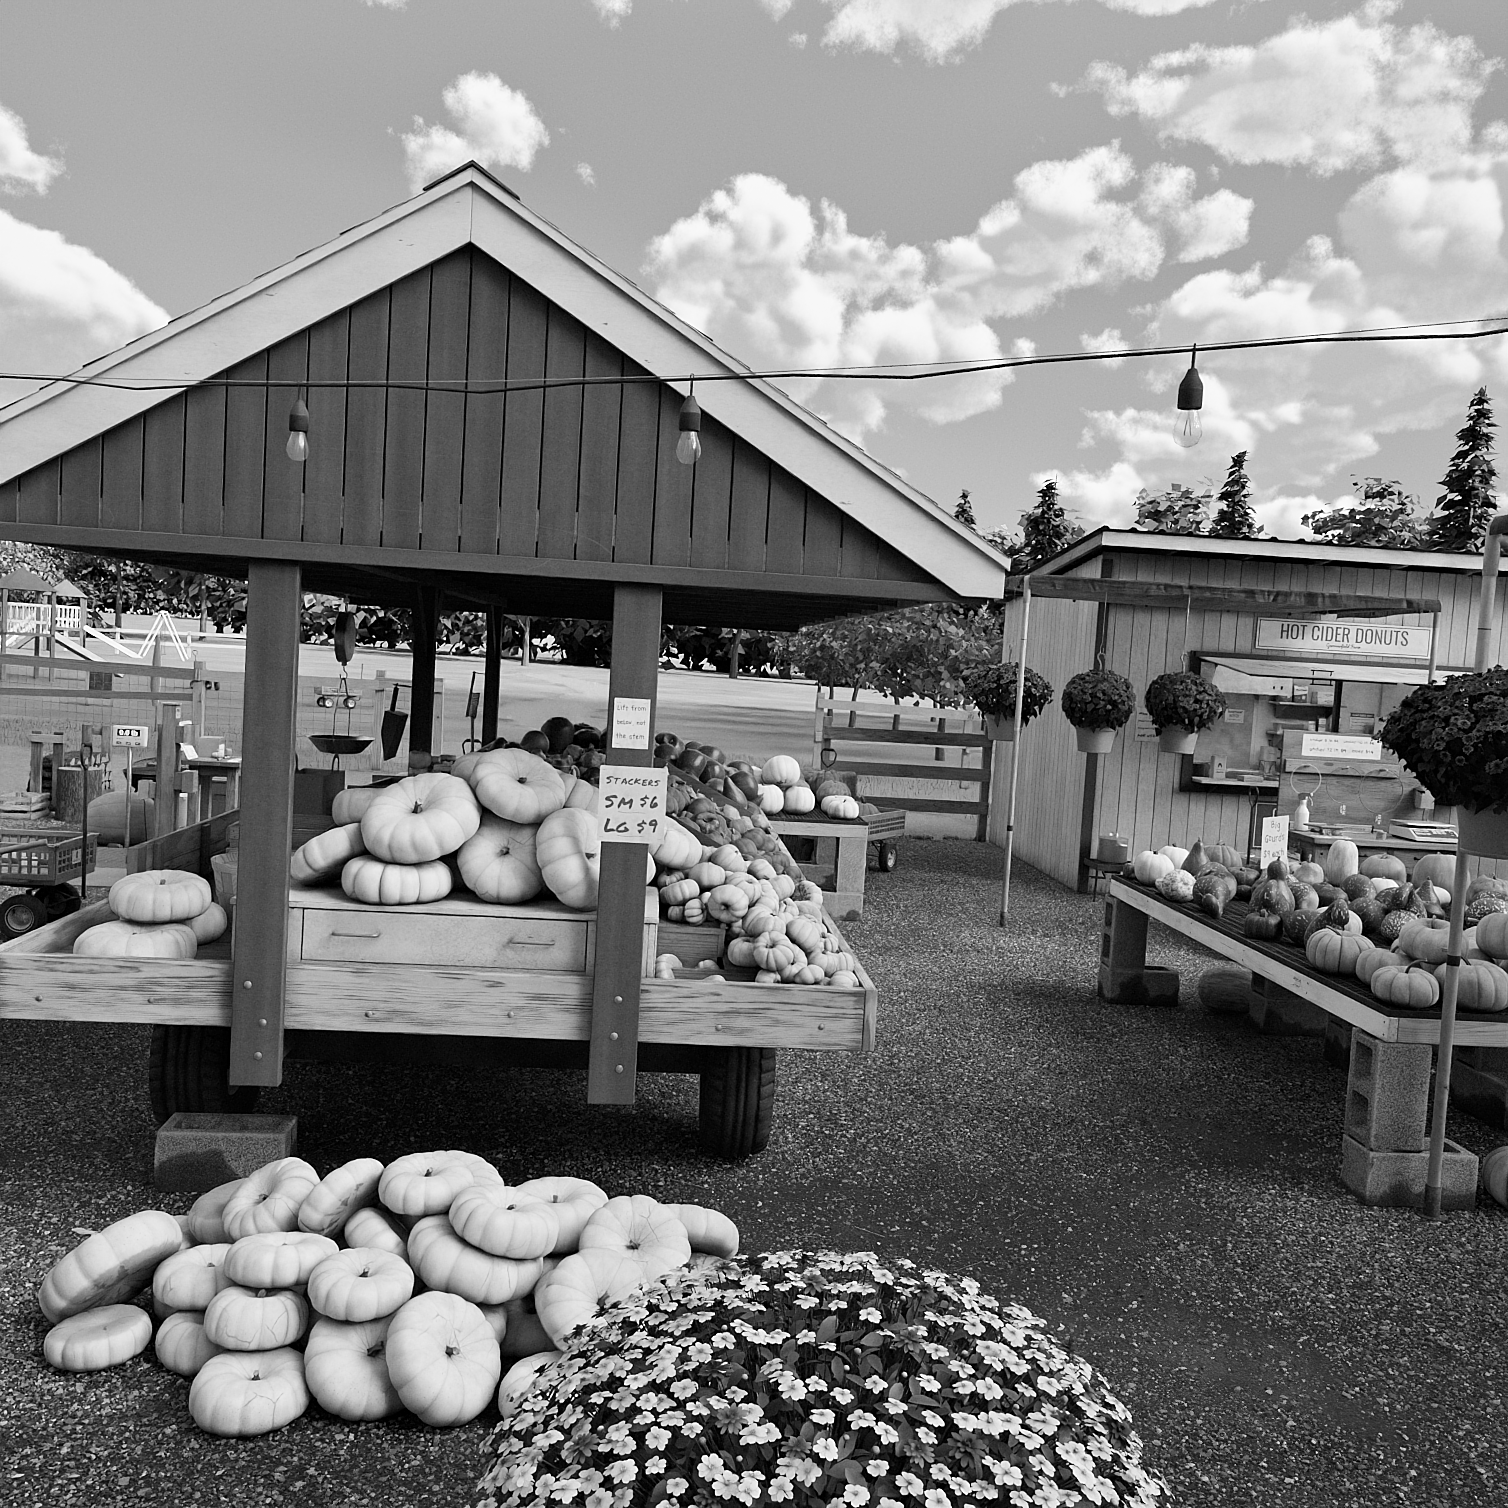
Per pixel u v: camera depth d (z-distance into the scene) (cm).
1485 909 644.6
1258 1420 351.7
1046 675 1316.3
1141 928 786.2
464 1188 367.4
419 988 402.8
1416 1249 467.3
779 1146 526.1
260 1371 330.4
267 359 383.6
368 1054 500.2
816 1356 251.8
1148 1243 457.1
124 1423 320.7
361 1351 331.8
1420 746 481.6
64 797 1248.1
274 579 388.1
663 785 399.1
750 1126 486.0
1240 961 621.7
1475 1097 620.9
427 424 386.8
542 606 931.9
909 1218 465.3
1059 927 1021.2
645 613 395.5
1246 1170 530.6
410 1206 360.2
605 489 391.2
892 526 393.6
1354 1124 516.2
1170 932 1028.1
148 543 382.3
